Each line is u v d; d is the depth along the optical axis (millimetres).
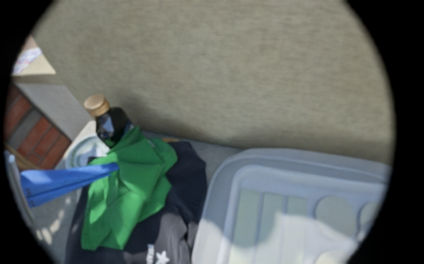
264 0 130
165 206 248
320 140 243
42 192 172
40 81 432
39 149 654
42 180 166
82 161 329
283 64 171
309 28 136
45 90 490
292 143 268
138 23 178
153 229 242
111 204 227
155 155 261
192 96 248
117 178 237
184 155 284
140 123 355
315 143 251
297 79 180
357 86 161
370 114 180
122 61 230
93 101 230
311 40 144
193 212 257
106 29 194
